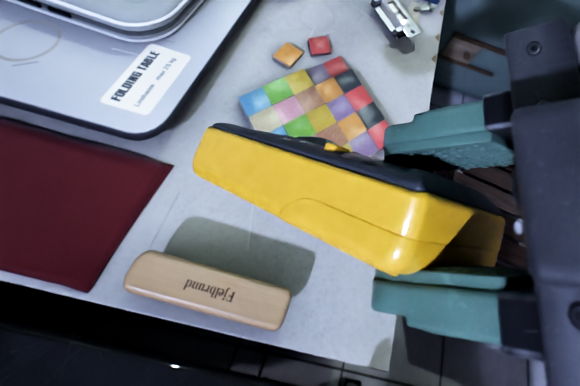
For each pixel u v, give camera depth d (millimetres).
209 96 493
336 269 418
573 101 74
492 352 1180
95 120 397
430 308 96
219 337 996
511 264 1123
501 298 87
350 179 117
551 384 71
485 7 1370
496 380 1138
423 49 676
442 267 108
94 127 397
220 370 351
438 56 1603
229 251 397
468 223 121
